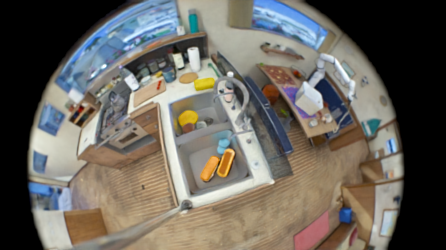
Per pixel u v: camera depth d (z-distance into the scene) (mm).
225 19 389
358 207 855
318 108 705
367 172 1172
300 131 1602
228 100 640
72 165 1181
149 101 694
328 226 1288
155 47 472
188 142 634
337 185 1421
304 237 1296
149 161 1543
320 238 1260
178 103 703
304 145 1558
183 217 1410
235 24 437
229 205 1431
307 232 1308
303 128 838
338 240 919
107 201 1438
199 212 1420
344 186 1286
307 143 1564
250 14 291
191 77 716
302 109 866
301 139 1576
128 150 1214
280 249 1292
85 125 717
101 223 1292
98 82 483
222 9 260
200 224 1393
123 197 1453
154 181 1493
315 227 1312
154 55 620
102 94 649
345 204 1245
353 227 828
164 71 616
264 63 1033
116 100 637
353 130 835
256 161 596
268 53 848
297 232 1326
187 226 1389
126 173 1519
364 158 1503
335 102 910
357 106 554
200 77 724
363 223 625
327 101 1060
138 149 1220
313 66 907
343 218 1167
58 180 983
